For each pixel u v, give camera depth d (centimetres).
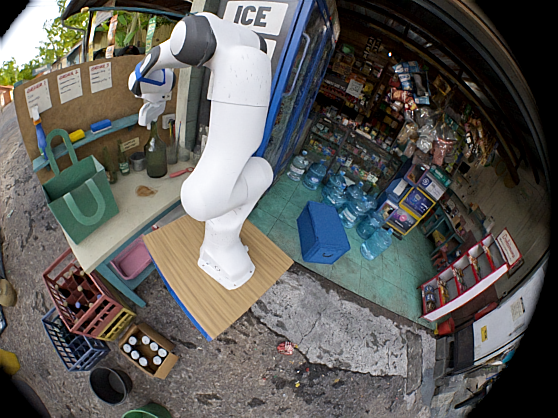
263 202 214.5
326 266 167.2
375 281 164.0
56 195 40.2
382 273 174.7
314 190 265.1
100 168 50.5
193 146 146.2
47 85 23.0
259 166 41.4
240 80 23.2
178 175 89.8
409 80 102.2
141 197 73.1
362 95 280.0
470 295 73.7
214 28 19.4
